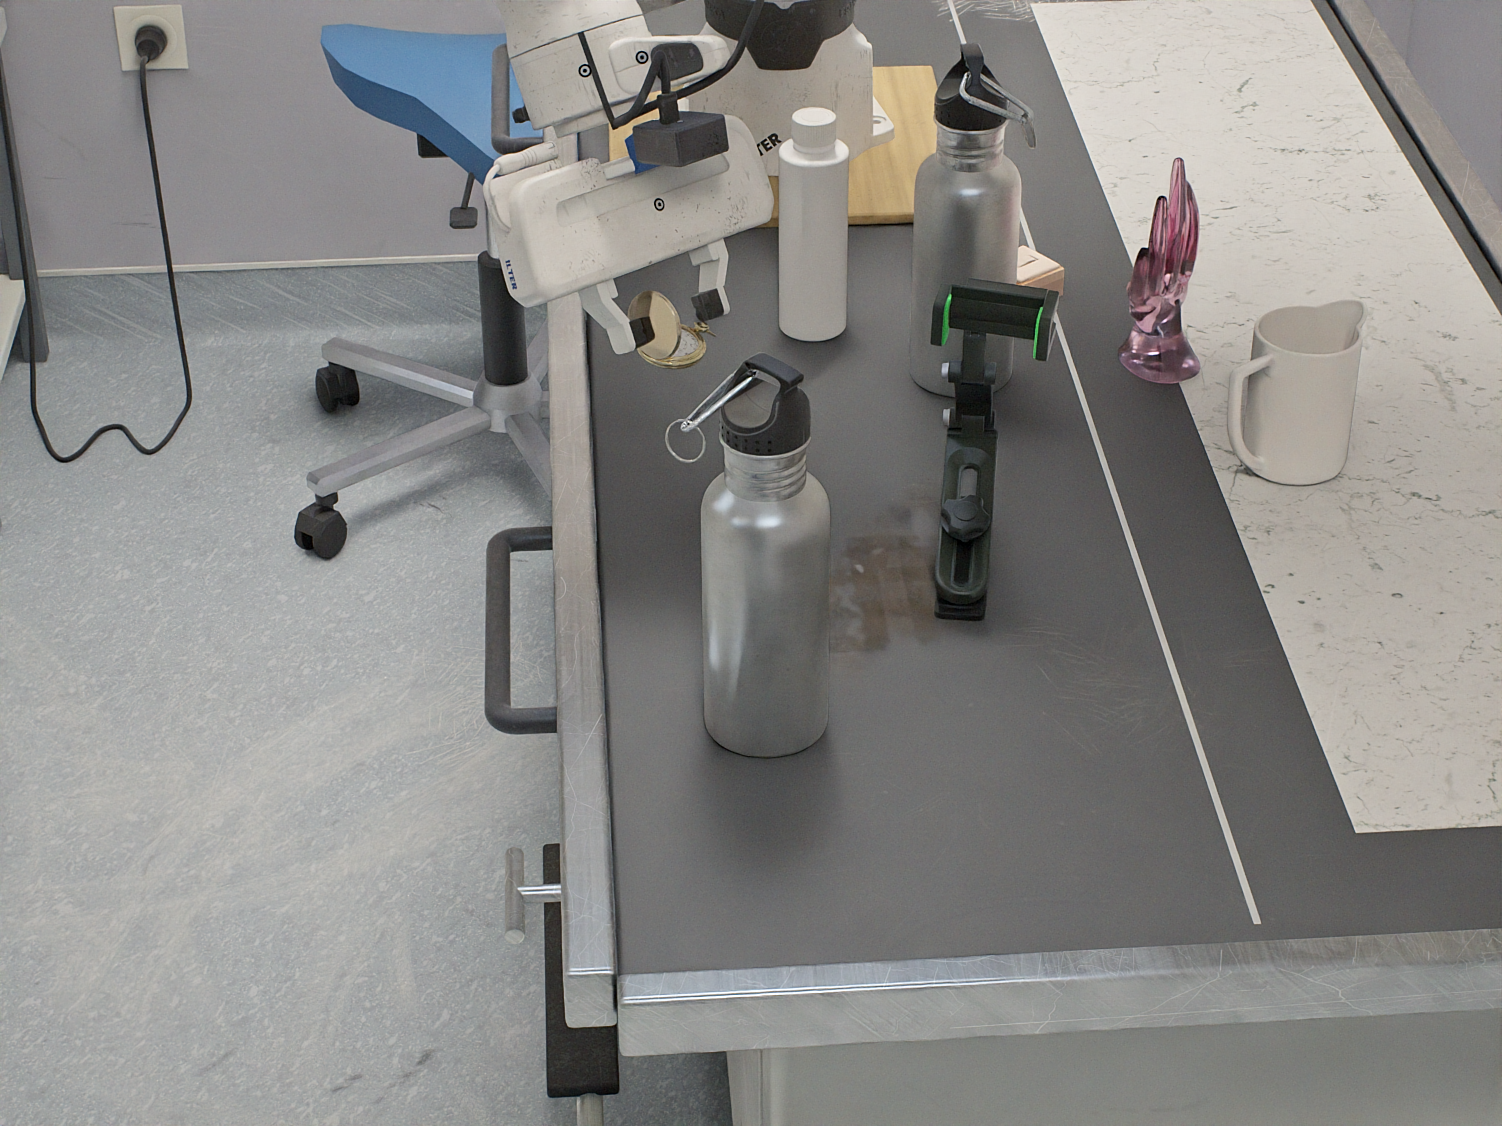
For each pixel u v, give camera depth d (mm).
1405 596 1784
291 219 3632
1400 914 1532
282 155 3582
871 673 1718
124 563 3273
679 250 1788
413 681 3080
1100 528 1852
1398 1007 1507
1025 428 1957
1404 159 2309
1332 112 2384
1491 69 3291
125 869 2817
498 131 2368
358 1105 2542
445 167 3608
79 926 2746
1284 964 1488
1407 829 1591
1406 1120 1858
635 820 1601
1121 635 1751
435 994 2664
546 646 3134
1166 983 1485
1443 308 2098
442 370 3644
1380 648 1737
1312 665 1723
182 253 3647
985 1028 1493
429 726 3011
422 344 3701
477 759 2964
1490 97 3299
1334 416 1862
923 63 2472
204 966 2697
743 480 1561
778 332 2071
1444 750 1652
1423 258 2164
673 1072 2577
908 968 1485
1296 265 2155
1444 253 2171
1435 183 2273
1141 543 1837
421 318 3721
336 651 3127
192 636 3151
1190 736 1665
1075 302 2109
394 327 3721
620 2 1743
